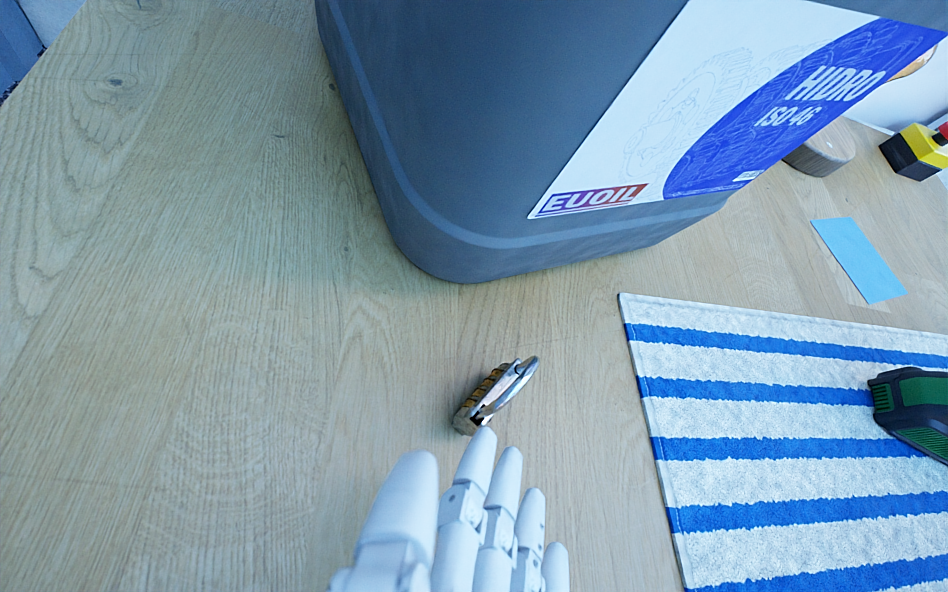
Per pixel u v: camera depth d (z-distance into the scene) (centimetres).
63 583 18.4
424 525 7.6
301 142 33.4
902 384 39.5
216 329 25.1
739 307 41.8
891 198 65.8
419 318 29.8
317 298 28.0
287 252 28.8
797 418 37.0
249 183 30.2
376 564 6.9
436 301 30.9
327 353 26.6
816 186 59.2
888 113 75.7
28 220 24.4
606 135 18.4
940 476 39.7
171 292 25.2
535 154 18.7
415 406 26.9
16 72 100.7
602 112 16.9
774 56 17.6
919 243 61.8
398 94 22.8
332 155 33.8
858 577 31.6
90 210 25.8
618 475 29.3
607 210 26.3
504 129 17.9
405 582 6.3
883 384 41.1
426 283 31.3
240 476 22.2
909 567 33.6
